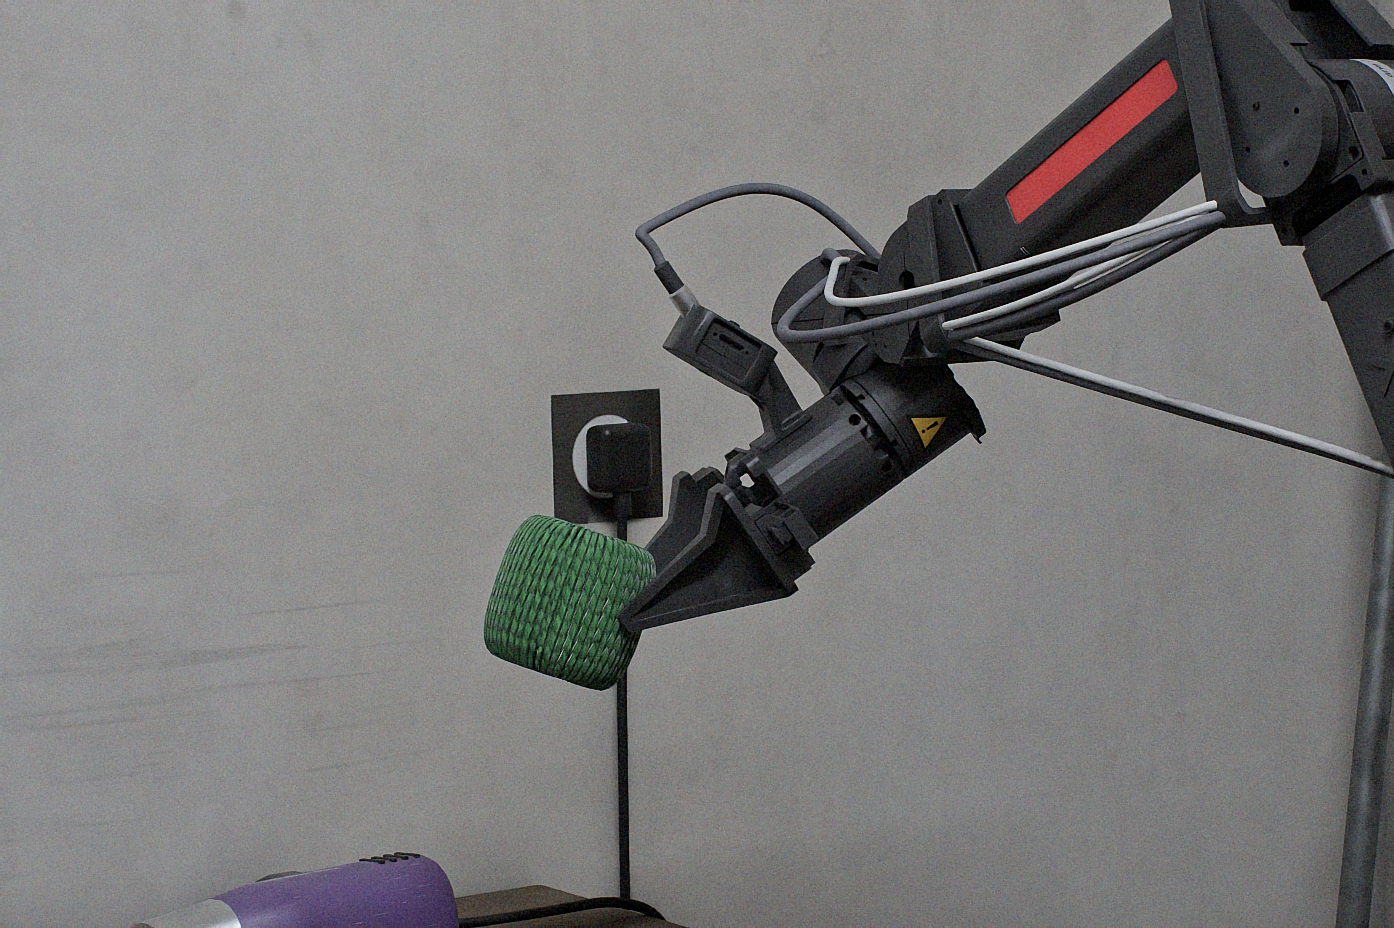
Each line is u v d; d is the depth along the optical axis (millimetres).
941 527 2142
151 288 1818
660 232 2007
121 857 1824
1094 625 2221
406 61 1902
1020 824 2193
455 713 1941
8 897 1787
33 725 1790
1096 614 2222
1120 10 2208
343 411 1889
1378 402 1374
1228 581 2290
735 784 2059
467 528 1940
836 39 2075
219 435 1845
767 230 2052
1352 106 1384
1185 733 2274
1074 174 1512
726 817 2056
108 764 1817
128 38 1802
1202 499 2272
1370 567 2369
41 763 1794
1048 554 2195
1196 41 1416
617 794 2009
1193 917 2286
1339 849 2365
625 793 1994
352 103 1883
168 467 1829
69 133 1786
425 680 1929
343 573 1894
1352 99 1384
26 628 1785
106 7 1794
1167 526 2255
